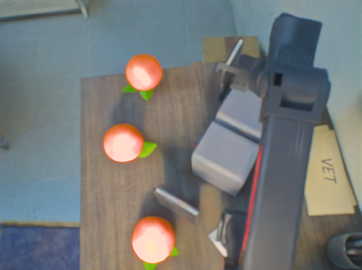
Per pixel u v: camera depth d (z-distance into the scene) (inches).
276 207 13.26
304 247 29.81
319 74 13.68
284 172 13.40
